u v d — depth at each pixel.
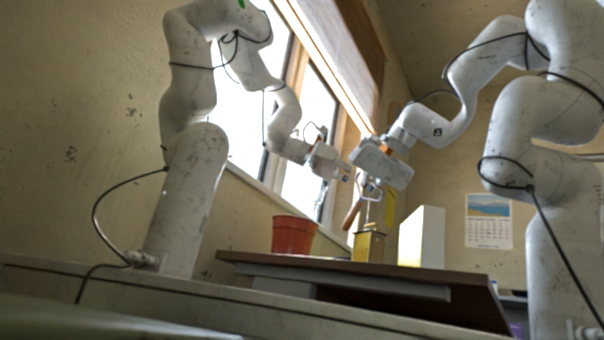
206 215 0.730
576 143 0.654
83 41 0.863
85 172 0.857
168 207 0.693
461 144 3.199
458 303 1.068
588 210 0.596
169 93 0.791
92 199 0.869
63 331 0.163
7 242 0.729
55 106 0.807
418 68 3.215
